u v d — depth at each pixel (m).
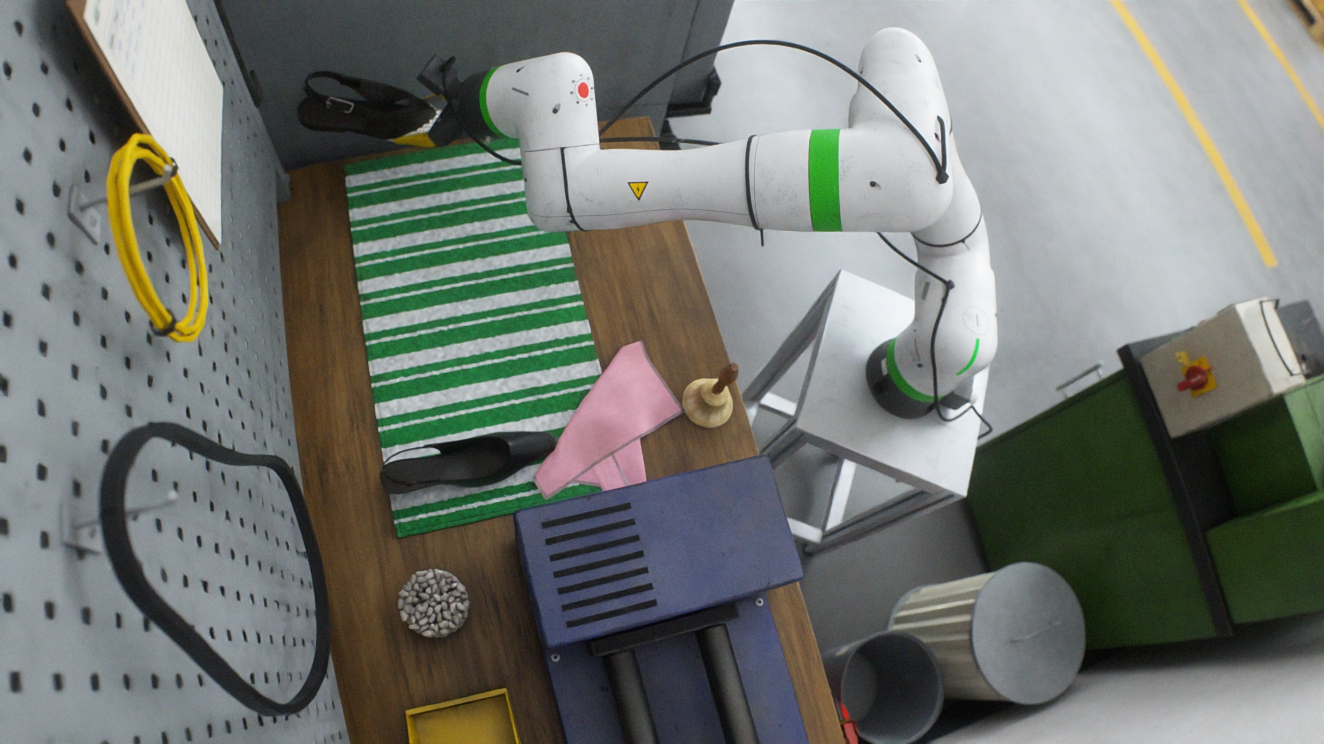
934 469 1.280
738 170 0.835
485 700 0.981
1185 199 2.798
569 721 0.954
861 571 1.998
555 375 1.150
